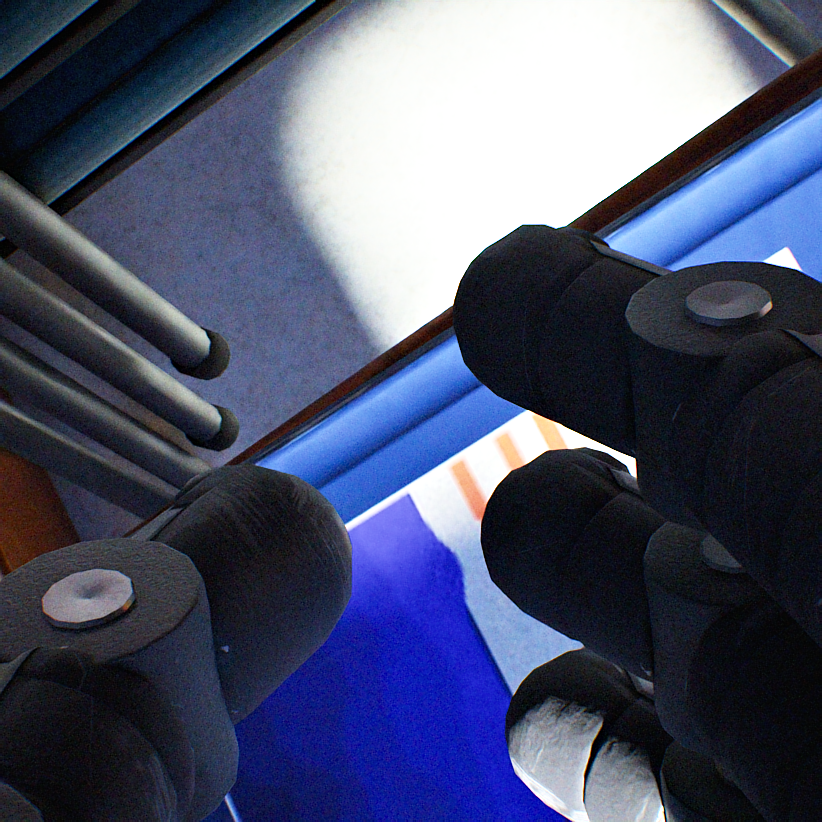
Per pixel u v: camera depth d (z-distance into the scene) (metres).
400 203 1.256
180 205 1.316
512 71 1.239
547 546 0.185
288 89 1.297
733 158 0.313
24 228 0.766
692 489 0.157
